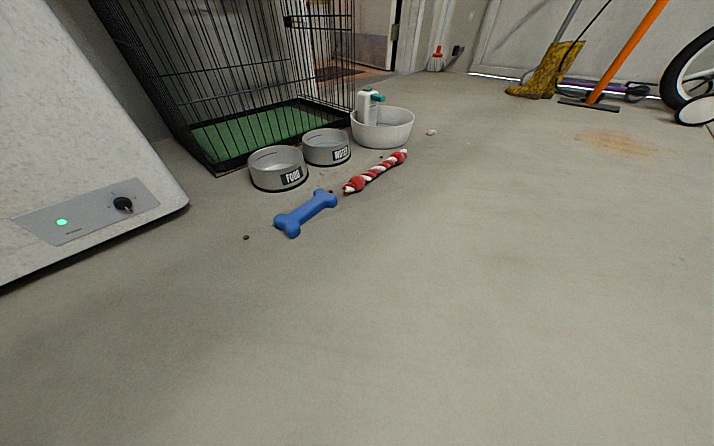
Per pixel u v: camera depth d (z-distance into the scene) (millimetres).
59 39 276
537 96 1160
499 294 358
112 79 670
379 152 733
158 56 691
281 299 354
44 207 332
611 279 377
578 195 553
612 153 717
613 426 243
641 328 318
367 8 1700
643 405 256
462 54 1686
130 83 701
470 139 806
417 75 1670
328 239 449
